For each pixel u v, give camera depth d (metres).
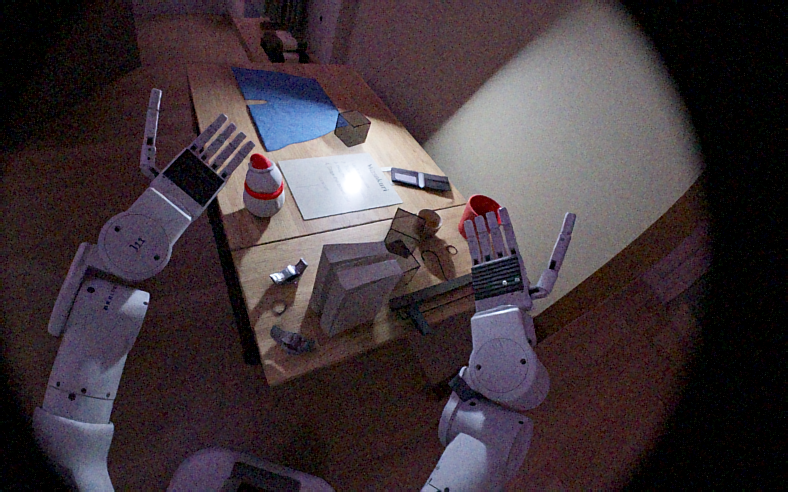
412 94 1.248
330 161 0.959
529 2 0.747
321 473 1.206
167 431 1.167
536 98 0.808
